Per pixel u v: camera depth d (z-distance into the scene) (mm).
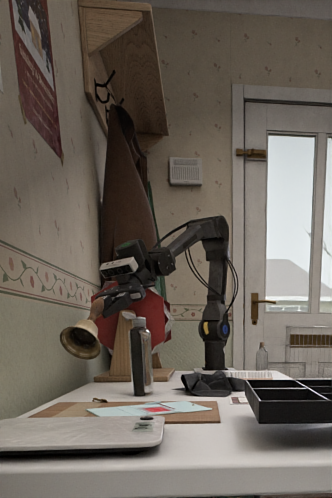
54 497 472
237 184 2473
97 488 474
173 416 725
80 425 581
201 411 772
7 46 851
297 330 2739
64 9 1249
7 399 810
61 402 863
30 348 928
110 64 1704
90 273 1478
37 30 1018
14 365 845
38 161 1006
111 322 1240
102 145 1731
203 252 2563
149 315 1243
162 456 508
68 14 1289
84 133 1445
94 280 1534
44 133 1048
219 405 863
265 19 2291
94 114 1602
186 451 529
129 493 479
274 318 2706
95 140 1608
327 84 2397
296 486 496
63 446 483
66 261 1205
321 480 497
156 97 1942
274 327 2720
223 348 1446
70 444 485
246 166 2468
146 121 2164
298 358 2653
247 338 2722
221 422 700
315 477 495
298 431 639
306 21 2311
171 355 2702
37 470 463
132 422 602
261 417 514
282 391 624
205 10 2254
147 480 477
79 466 470
